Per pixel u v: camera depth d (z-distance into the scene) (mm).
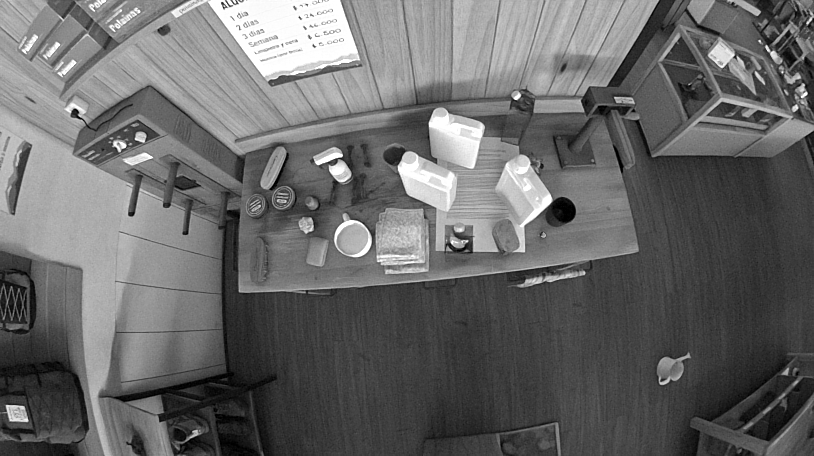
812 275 1358
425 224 1041
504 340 1751
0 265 390
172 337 1398
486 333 1773
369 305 1879
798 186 1608
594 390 1604
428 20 690
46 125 598
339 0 594
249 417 1487
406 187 998
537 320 1756
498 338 1758
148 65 616
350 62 814
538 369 1686
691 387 1476
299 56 757
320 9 611
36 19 140
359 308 1881
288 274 1061
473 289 1841
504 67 881
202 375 1574
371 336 1834
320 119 1093
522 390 1666
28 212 564
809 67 1403
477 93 1016
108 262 1027
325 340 1853
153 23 293
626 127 1978
